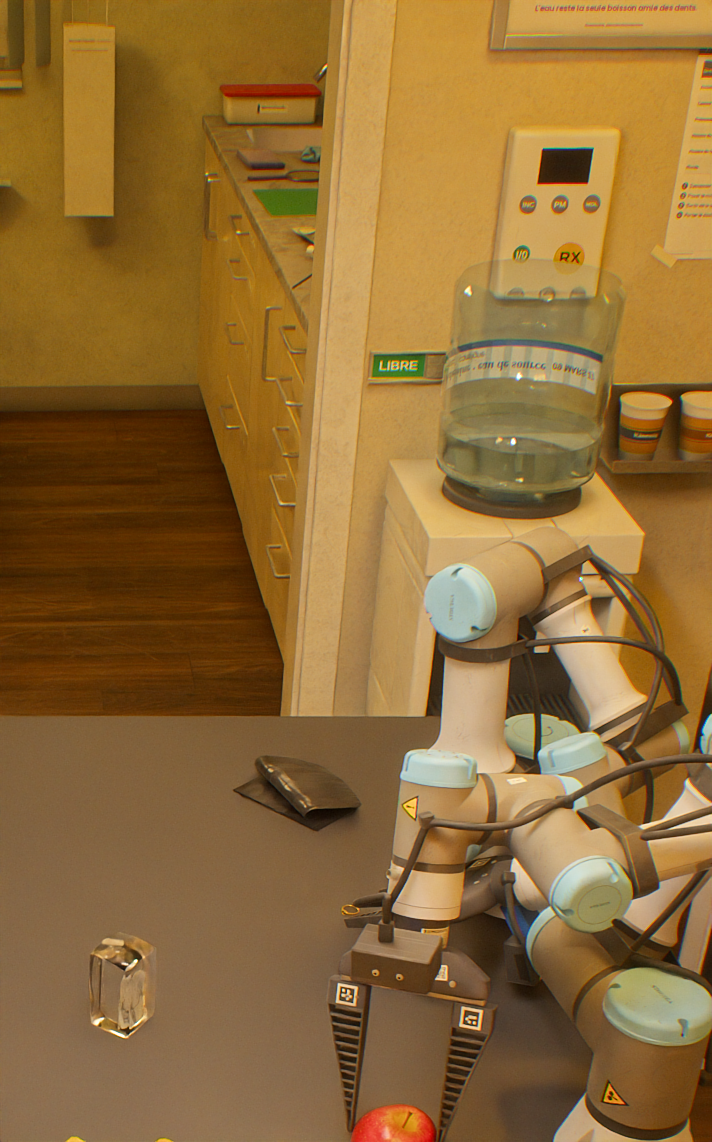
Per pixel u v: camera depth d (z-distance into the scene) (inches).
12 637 171.49
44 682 163.41
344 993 61.84
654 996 59.21
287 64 206.82
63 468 210.66
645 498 109.03
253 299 170.78
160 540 192.02
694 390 105.18
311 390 105.71
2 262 218.02
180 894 79.05
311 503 108.29
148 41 204.92
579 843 56.37
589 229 98.25
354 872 80.59
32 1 202.17
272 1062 69.10
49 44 202.63
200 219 216.08
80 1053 69.56
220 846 82.45
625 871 56.12
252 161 184.03
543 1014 71.71
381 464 107.20
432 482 102.06
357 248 99.58
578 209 97.64
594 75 95.56
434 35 94.17
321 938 76.19
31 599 178.97
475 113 96.39
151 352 224.83
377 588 109.28
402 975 57.18
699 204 99.40
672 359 104.30
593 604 101.12
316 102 203.56
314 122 204.96
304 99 203.14
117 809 85.26
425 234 99.83
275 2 203.15
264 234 160.35
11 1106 66.88
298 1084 67.99
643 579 112.03
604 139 95.67
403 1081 68.15
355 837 83.14
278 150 205.17
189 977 73.80
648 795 68.85
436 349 103.32
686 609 113.30
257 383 169.10
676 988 59.59
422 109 96.18
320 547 109.44
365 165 97.15
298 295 143.03
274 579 160.34
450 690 69.99
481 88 95.71
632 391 105.08
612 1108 60.50
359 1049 62.06
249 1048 69.84
